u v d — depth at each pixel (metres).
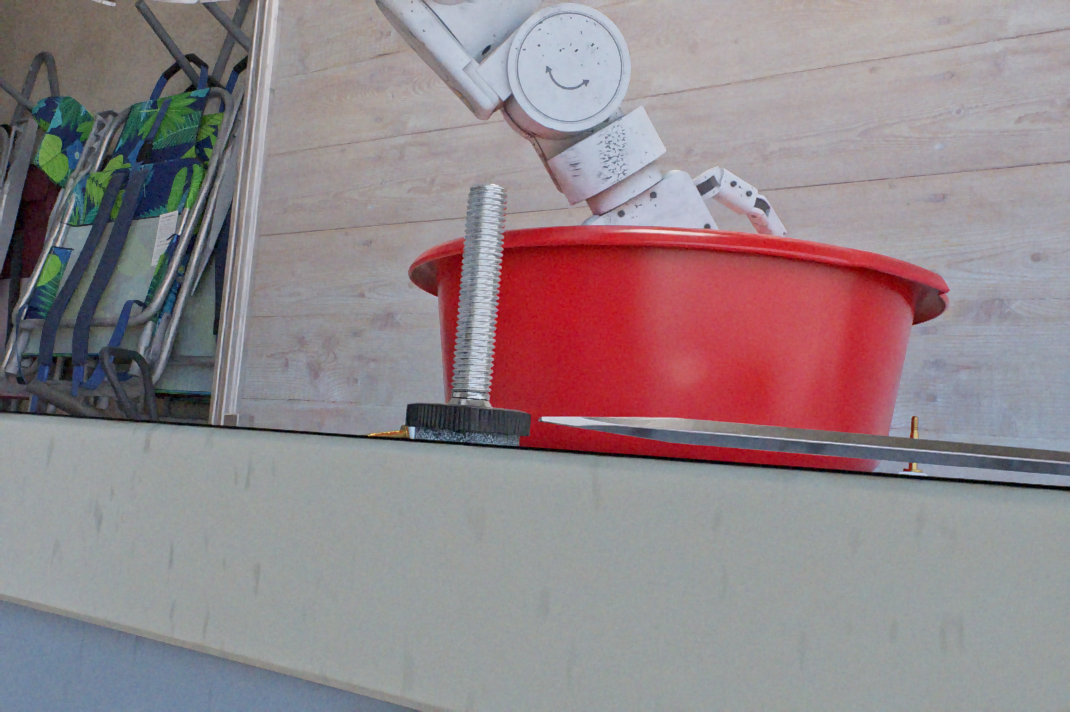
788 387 0.629
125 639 0.185
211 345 2.071
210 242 2.060
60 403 1.805
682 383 0.619
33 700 0.198
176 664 0.176
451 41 0.627
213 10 2.161
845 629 0.103
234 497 0.158
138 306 2.099
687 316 0.617
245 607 0.153
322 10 1.426
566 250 0.636
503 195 0.252
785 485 0.108
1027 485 0.111
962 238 0.899
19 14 3.036
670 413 0.620
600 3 1.155
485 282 0.247
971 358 0.882
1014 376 0.861
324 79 1.405
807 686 0.104
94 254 2.257
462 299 0.250
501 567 0.128
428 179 1.271
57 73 2.871
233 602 0.155
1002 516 0.096
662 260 0.617
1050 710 0.092
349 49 1.384
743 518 0.110
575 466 0.123
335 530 0.145
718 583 0.111
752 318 0.619
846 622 0.103
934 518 0.099
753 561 0.109
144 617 0.166
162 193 2.190
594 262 0.628
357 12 1.384
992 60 0.905
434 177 1.266
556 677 0.121
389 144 1.318
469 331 0.246
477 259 0.248
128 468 0.174
